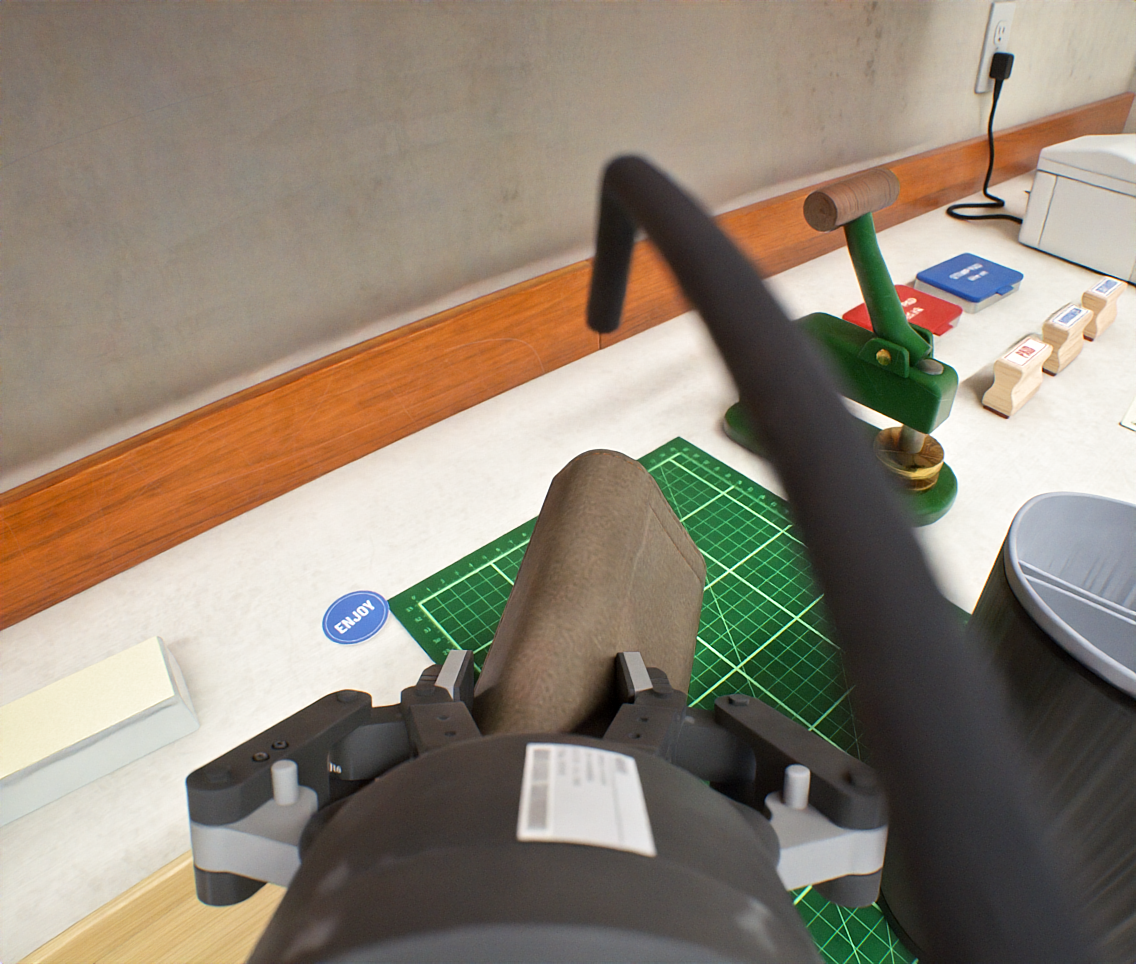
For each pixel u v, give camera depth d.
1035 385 0.561
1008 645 0.188
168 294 0.413
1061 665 0.166
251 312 0.453
